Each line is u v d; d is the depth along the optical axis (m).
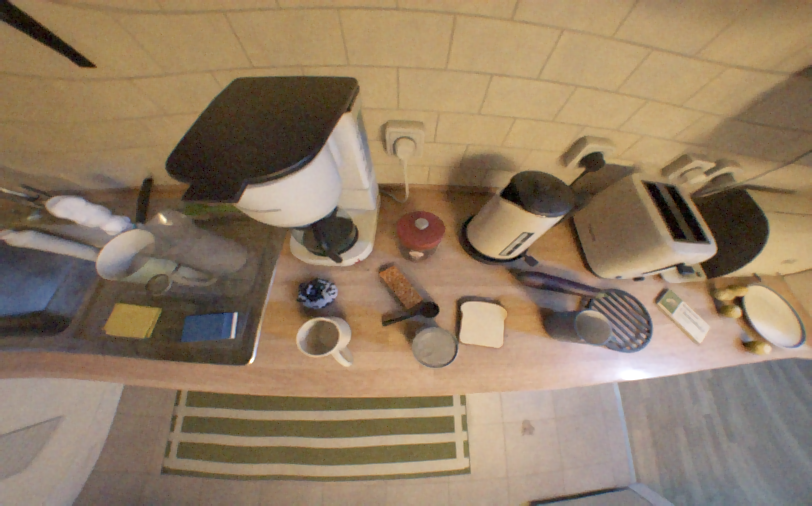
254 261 0.479
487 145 0.439
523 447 1.046
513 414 1.114
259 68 0.275
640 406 1.150
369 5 0.211
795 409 1.164
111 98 0.285
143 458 0.889
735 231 0.468
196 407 1.016
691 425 1.106
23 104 0.284
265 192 0.207
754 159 0.417
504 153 0.459
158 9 0.195
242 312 0.430
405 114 0.366
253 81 0.251
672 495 0.950
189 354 0.382
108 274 0.387
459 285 0.482
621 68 0.270
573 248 0.543
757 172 0.459
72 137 0.345
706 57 0.240
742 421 1.120
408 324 0.440
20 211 0.479
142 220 0.432
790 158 0.405
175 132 0.368
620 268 0.438
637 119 0.354
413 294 0.453
